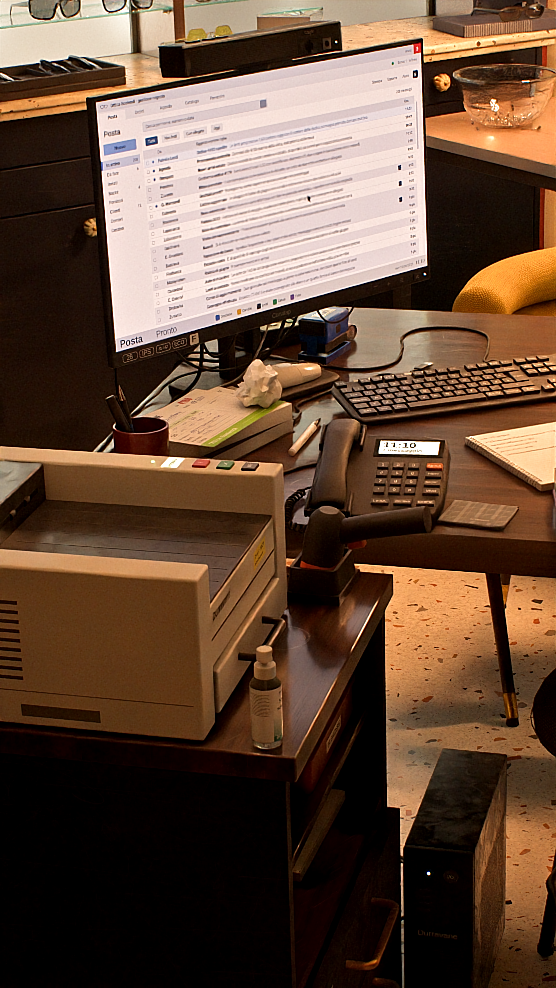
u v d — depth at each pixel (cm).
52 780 228.1
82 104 464.9
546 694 281.2
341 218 315.8
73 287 480.3
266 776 221.0
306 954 240.4
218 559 233.3
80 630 221.4
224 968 231.1
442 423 302.2
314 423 300.5
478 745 369.4
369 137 316.1
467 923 281.0
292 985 229.9
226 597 228.3
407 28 537.5
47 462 250.8
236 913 228.1
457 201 532.3
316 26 304.0
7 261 469.4
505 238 544.2
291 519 268.9
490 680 393.4
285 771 220.2
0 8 491.5
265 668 218.0
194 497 247.4
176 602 217.3
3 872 234.2
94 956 235.1
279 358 328.2
